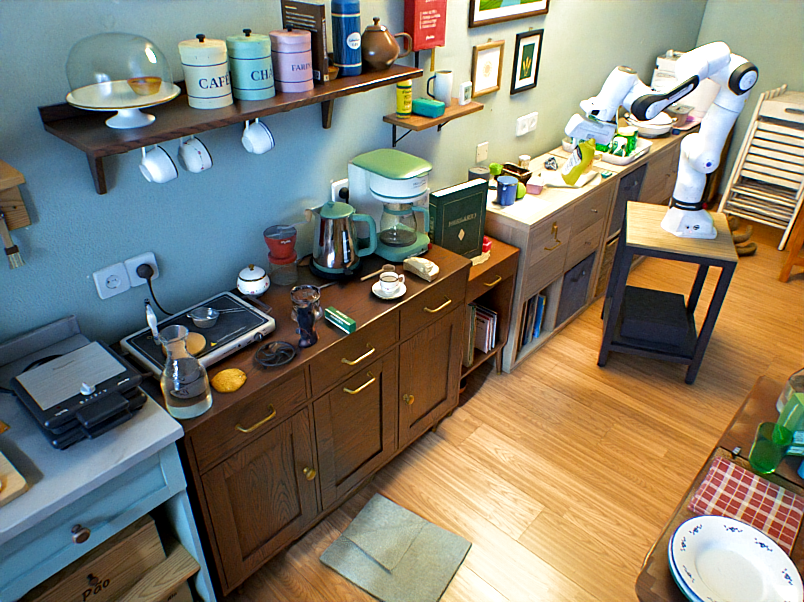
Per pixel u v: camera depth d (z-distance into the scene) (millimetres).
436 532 2068
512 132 2811
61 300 1517
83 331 1592
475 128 2577
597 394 2689
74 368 1289
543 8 2605
